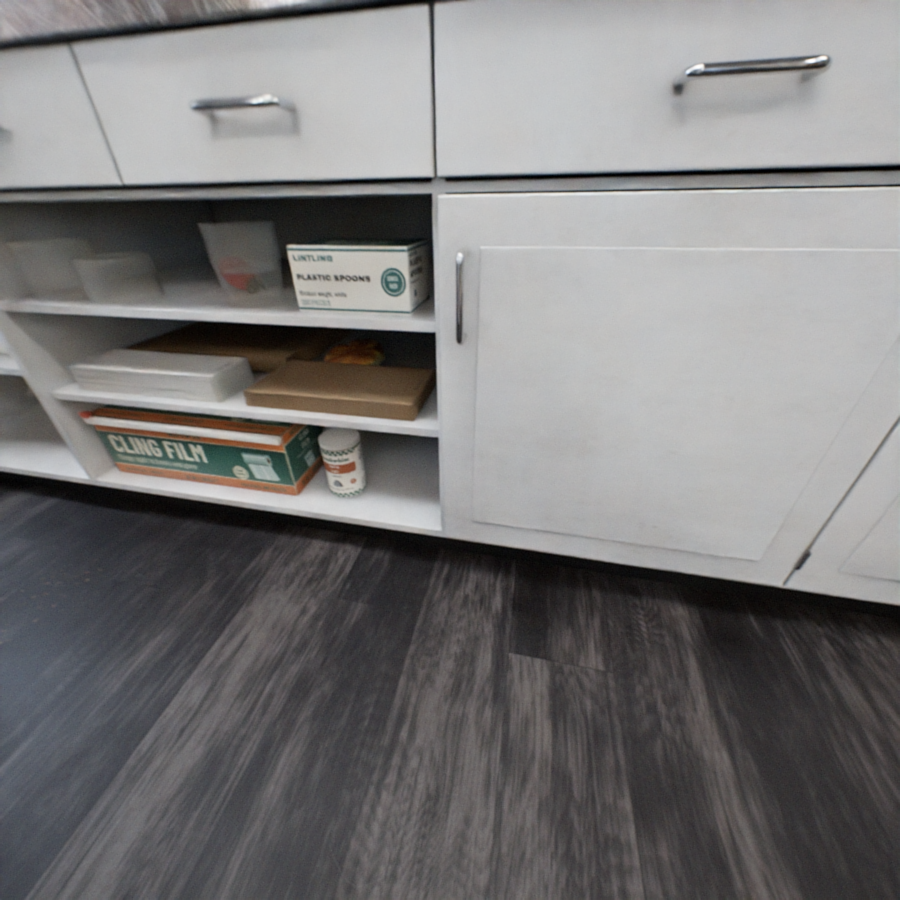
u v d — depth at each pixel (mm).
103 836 509
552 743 589
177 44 447
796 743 585
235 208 1210
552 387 567
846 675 666
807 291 443
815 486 565
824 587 654
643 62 376
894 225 400
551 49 385
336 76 432
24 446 1106
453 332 558
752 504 599
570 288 493
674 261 454
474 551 902
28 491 1123
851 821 512
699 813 520
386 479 953
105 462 989
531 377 566
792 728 601
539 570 861
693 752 577
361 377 822
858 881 467
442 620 763
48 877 479
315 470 970
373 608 787
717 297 464
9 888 472
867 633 728
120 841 505
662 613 769
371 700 643
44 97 507
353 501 885
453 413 628
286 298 751
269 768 568
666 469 598
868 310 440
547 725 609
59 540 958
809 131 377
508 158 438
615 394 553
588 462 621
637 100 391
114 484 961
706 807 525
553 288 497
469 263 505
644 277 469
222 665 695
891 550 590
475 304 530
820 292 441
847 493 564
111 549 931
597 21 369
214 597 814
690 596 800
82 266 894
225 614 780
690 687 653
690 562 687
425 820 518
